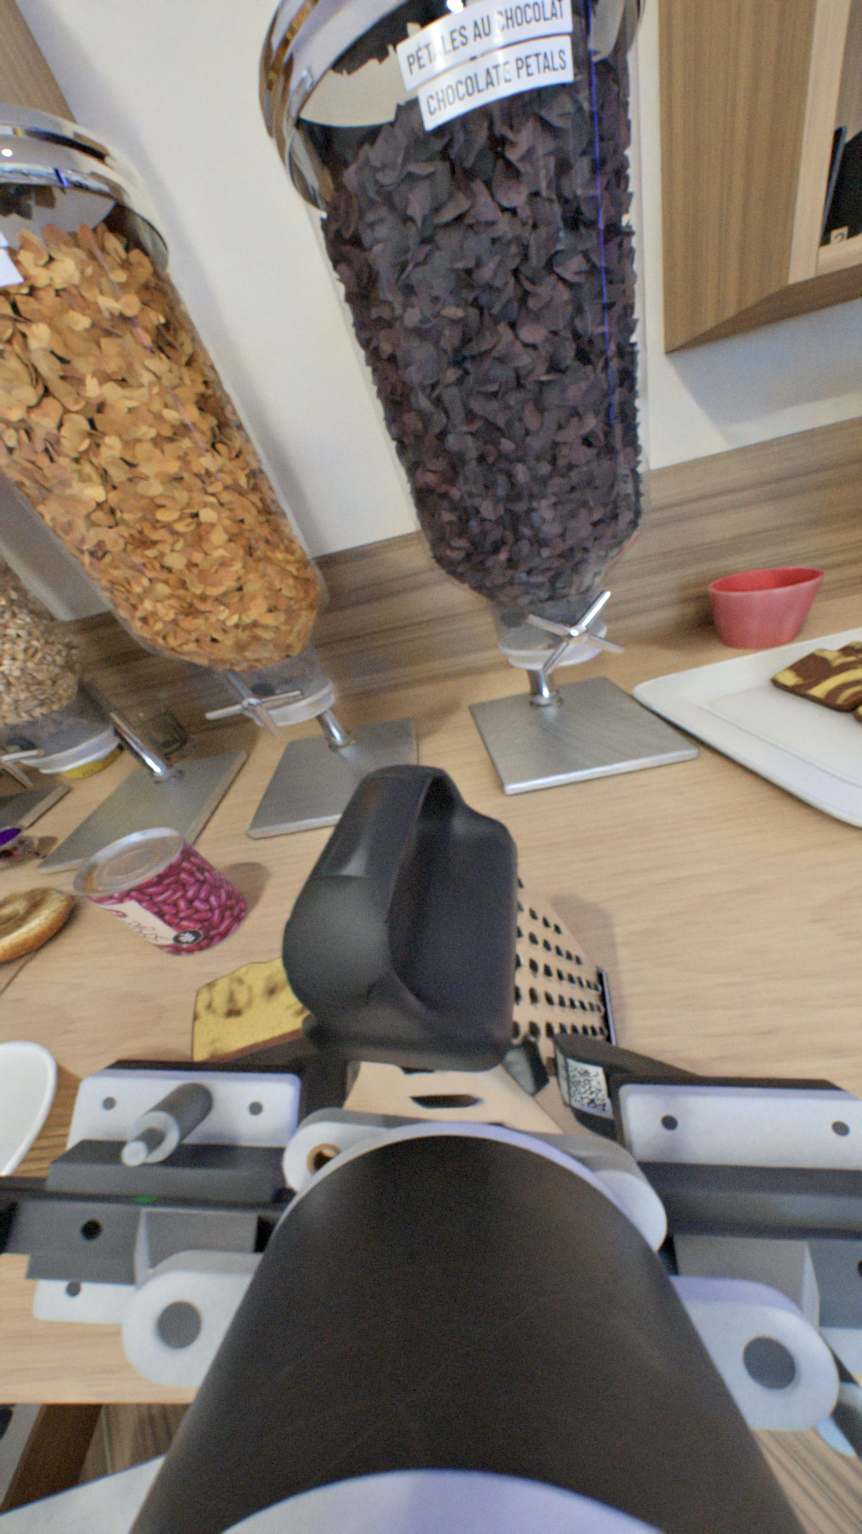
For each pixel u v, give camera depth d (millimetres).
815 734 415
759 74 321
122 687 757
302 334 504
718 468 574
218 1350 51
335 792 503
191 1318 66
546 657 404
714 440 571
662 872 332
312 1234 57
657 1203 70
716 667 539
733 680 517
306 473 587
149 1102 97
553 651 397
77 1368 188
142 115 411
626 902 317
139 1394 178
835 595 678
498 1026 121
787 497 596
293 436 562
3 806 692
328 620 690
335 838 126
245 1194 85
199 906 349
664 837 360
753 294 383
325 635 705
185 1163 88
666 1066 128
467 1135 71
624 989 267
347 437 563
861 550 639
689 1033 240
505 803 443
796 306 444
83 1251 82
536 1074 145
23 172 213
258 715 392
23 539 630
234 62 395
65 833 604
